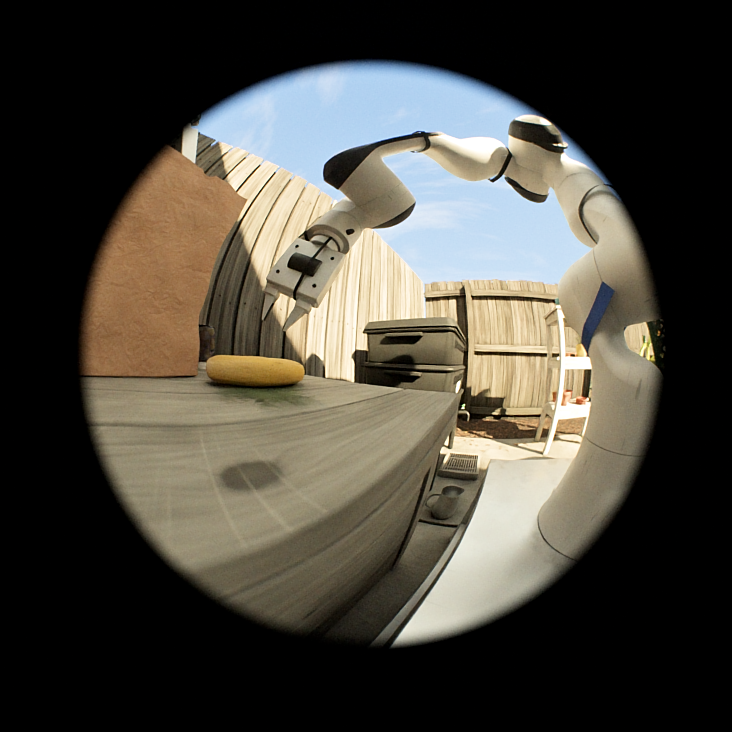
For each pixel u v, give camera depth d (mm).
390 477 60
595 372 66
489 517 123
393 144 113
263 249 517
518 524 78
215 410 85
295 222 614
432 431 109
